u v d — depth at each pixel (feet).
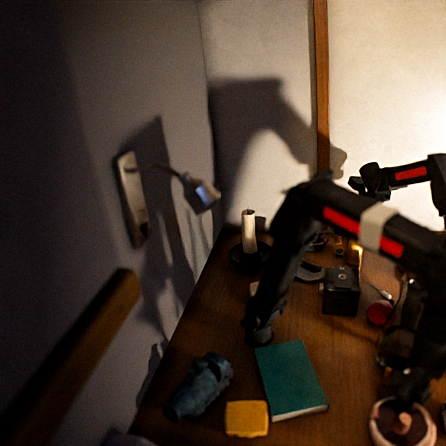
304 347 2.398
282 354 2.366
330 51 2.995
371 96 3.101
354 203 1.483
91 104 1.562
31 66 0.995
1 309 0.910
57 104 1.135
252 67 3.239
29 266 1.026
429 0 2.578
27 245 1.017
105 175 1.711
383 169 2.686
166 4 2.342
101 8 1.570
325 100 3.172
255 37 3.090
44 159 1.085
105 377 1.691
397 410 1.819
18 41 0.933
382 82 3.011
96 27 1.546
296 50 3.064
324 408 1.974
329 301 2.656
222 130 3.631
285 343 2.455
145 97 2.108
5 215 0.927
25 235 1.008
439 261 1.204
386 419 1.779
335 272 2.757
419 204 3.493
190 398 1.951
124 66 1.835
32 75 1.003
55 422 1.065
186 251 2.904
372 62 2.947
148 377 2.184
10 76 0.915
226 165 3.818
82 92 1.487
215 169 3.762
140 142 2.070
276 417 1.949
